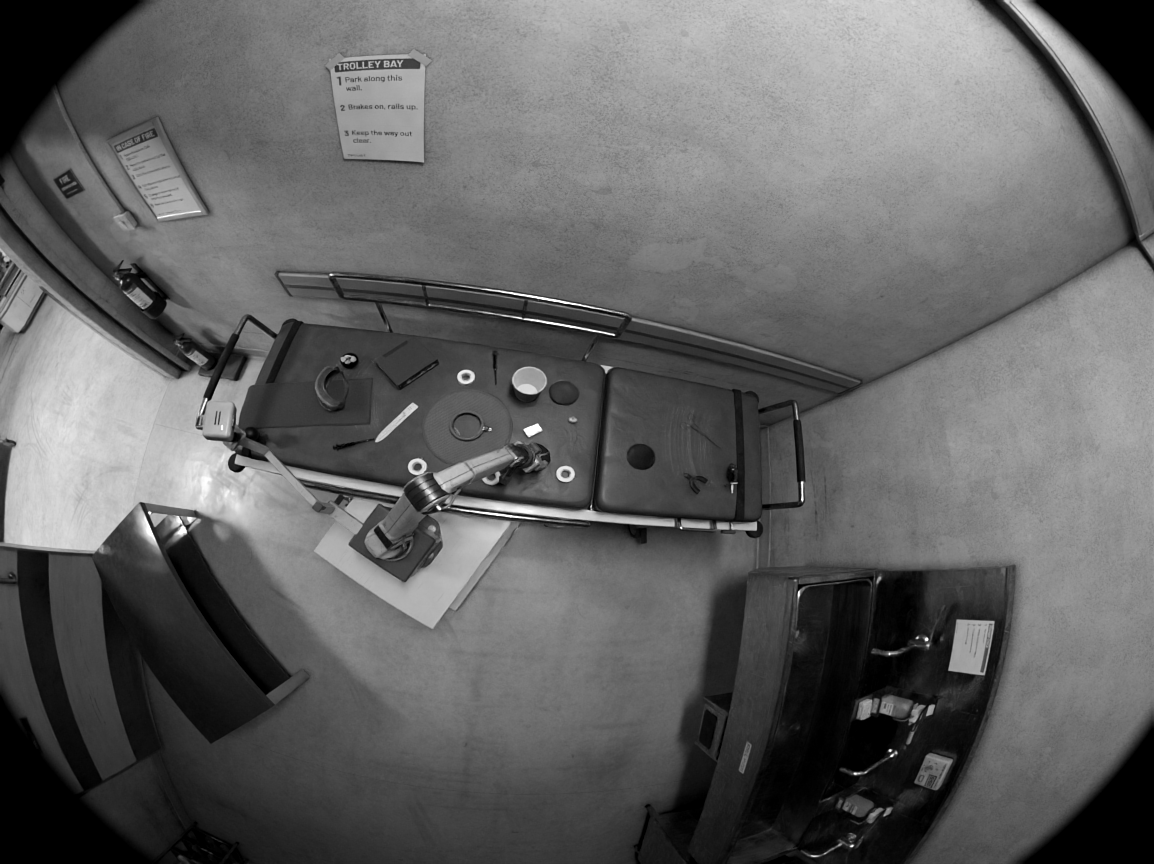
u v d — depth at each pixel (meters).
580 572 1.795
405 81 0.425
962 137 0.326
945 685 0.658
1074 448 0.515
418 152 0.613
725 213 0.754
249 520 1.457
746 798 0.770
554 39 0.362
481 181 0.716
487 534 1.192
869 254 0.765
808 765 0.960
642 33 0.339
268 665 1.120
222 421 0.563
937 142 0.373
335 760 1.106
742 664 1.173
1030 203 0.363
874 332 1.101
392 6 0.242
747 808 0.738
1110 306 0.340
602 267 1.012
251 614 1.297
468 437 1.096
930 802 0.368
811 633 1.243
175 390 1.502
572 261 0.997
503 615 1.640
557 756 1.412
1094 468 0.433
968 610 0.718
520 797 1.261
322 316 1.321
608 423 1.239
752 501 1.269
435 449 1.075
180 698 0.697
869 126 0.414
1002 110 0.201
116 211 0.457
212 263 0.890
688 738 1.573
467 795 1.205
